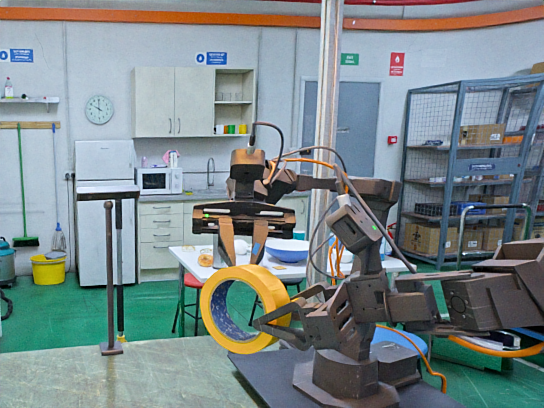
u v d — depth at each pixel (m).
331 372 0.909
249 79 4.674
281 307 0.487
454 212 5.081
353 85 5.073
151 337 3.267
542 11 5.145
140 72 4.392
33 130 4.653
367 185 0.832
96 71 4.641
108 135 4.772
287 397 0.924
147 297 4.118
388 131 5.232
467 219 5.052
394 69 5.106
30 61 4.530
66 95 4.618
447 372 2.716
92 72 4.637
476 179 5.184
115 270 4.364
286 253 2.375
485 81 4.531
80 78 4.630
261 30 4.791
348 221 0.450
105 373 1.102
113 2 4.547
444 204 4.732
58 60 4.569
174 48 4.714
